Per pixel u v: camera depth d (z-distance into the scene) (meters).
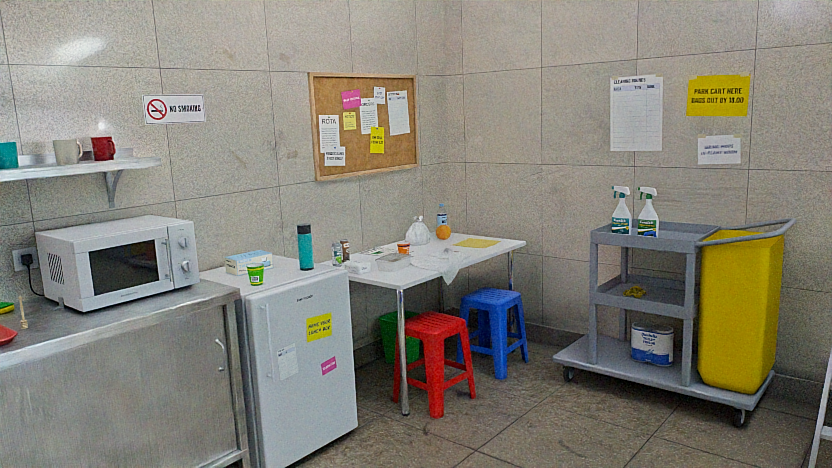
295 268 3.009
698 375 3.260
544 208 4.059
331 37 3.560
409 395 3.532
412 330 3.303
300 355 2.786
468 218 4.464
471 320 4.588
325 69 3.547
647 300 3.191
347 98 3.670
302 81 3.430
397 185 4.100
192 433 2.471
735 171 3.295
